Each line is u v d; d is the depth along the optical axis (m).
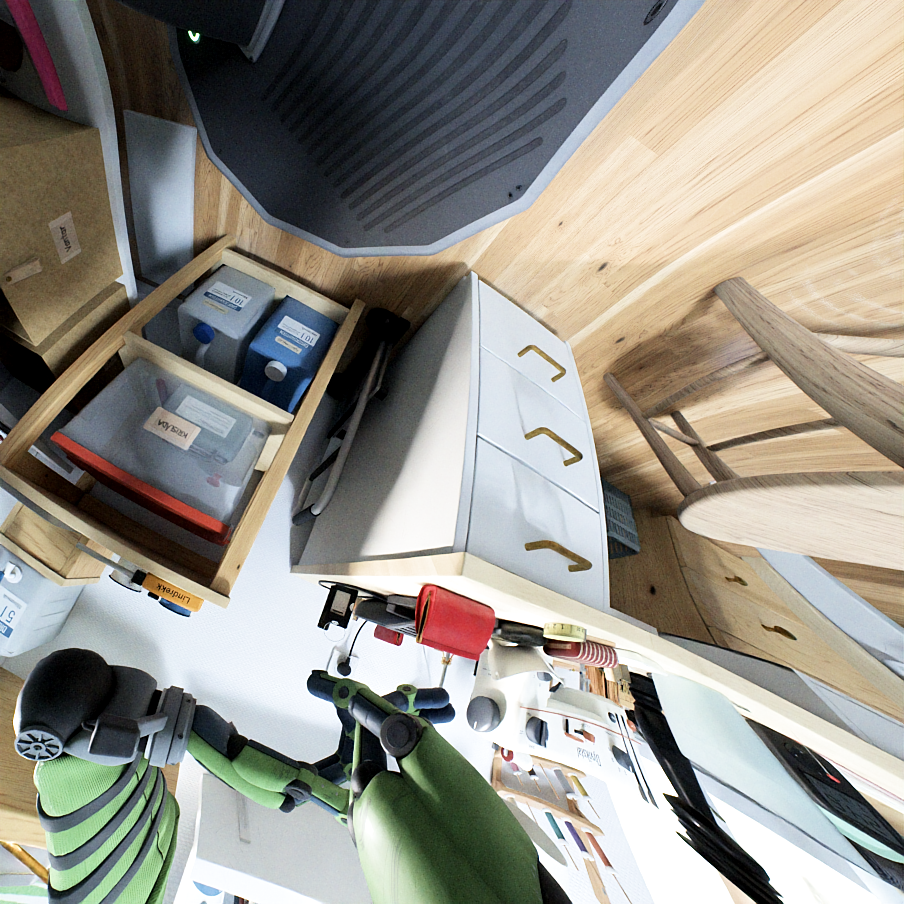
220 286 0.764
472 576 0.244
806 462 0.624
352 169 0.388
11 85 0.330
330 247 0.509
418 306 0.796
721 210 0.374
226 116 0.368
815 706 0.361
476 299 0.546
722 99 0.319
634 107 0.335
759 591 0.854
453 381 0.464
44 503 0.389
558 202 0.460
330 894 0.379
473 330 0.484
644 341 0.572
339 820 0.147
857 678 0.758
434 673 0.788
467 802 0.071
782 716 0.283
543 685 0.408
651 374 0.620
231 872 0.353
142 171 0.695
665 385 0.619
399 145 0.340
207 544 0.785
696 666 0.278
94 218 0.450
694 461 0.739
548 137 0.262
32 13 0.244
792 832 1.037
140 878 0.187
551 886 0.061
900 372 0.466
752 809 1.024
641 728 0.465
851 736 0.300
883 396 0.309
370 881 0.074
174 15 0.193
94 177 0.394
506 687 0.425
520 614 0.297
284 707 0.651
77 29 0.263
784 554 0.615
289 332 0.765
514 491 0.347
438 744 0.094
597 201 0.425
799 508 0.329
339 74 0.286
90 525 0.401
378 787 0.087
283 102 0.334
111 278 0.582
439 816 0.071
